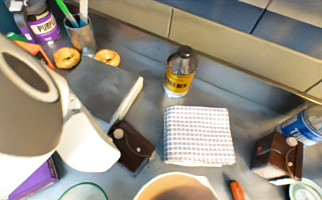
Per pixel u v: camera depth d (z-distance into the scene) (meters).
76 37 0.547
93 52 0.620
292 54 0.424
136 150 0.367
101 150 0.223
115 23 0.581
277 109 0.549
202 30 0.483
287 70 0.461
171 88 0.513
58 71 0.562
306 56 0.416
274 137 0.416
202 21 0.463
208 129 0.432
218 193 0.411
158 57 0.613
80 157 0.213
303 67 0.436
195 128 0.424
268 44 0.432
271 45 0.430
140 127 0.483
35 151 0.090
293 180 0.373
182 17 0.480
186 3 0.446
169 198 0.341
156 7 0.493
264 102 0.551
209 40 0.497
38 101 0.094
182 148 0.393
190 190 0.281
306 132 0.420
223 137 0.426
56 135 0.107
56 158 0.418
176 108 0.444
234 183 0.405
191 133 0.415
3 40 0.110
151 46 0.587
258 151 0.444
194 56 0.537
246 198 0.411
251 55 0.474
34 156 0.090
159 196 0.318
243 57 0.489
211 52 0.525
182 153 0.386
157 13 0.506
